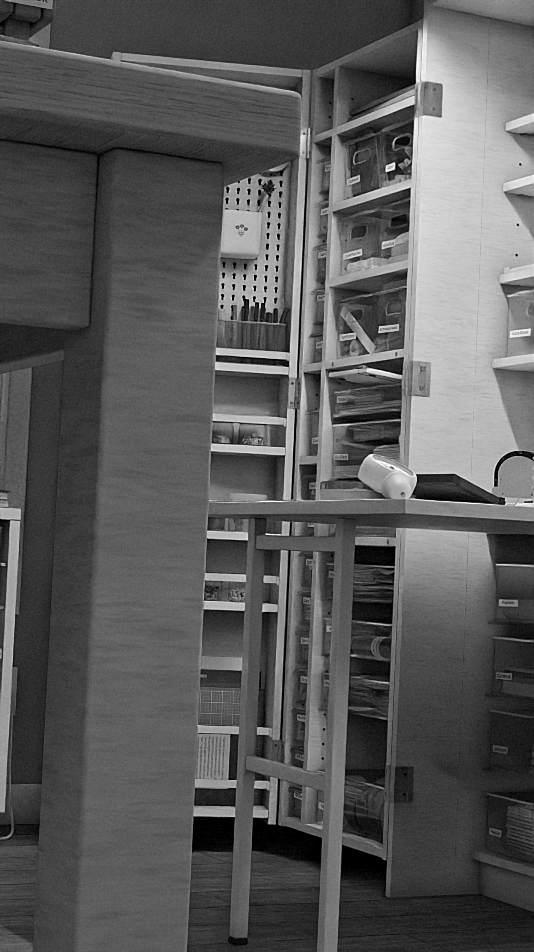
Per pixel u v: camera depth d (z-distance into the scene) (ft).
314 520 10.946
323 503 9.480
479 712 12.447
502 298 12.605
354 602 13.479
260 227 13.859
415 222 12.368
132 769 3.026
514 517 9.009
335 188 13.488
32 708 14.698
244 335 13.779
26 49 2.875
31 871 12.462
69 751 3.049
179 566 3.071
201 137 3.003
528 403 12.680
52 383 14.835
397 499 8.807
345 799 12.923
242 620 14.011
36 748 14.705
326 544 9.714
